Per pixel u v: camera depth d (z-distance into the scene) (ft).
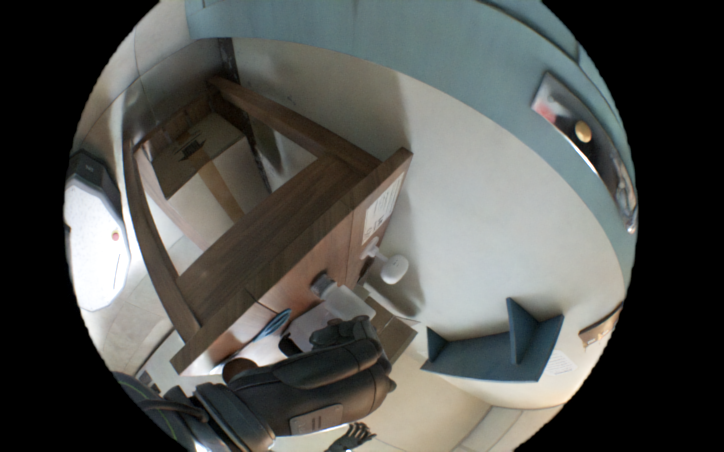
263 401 0.310
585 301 0.804
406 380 5.698
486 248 1.359
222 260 1.000
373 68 1.066
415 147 1.272
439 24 0.426
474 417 4.609
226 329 0.722
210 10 0.884
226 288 0.931
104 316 1.721
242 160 1.921
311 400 0.358
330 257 1.197
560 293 1.002
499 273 1.396
